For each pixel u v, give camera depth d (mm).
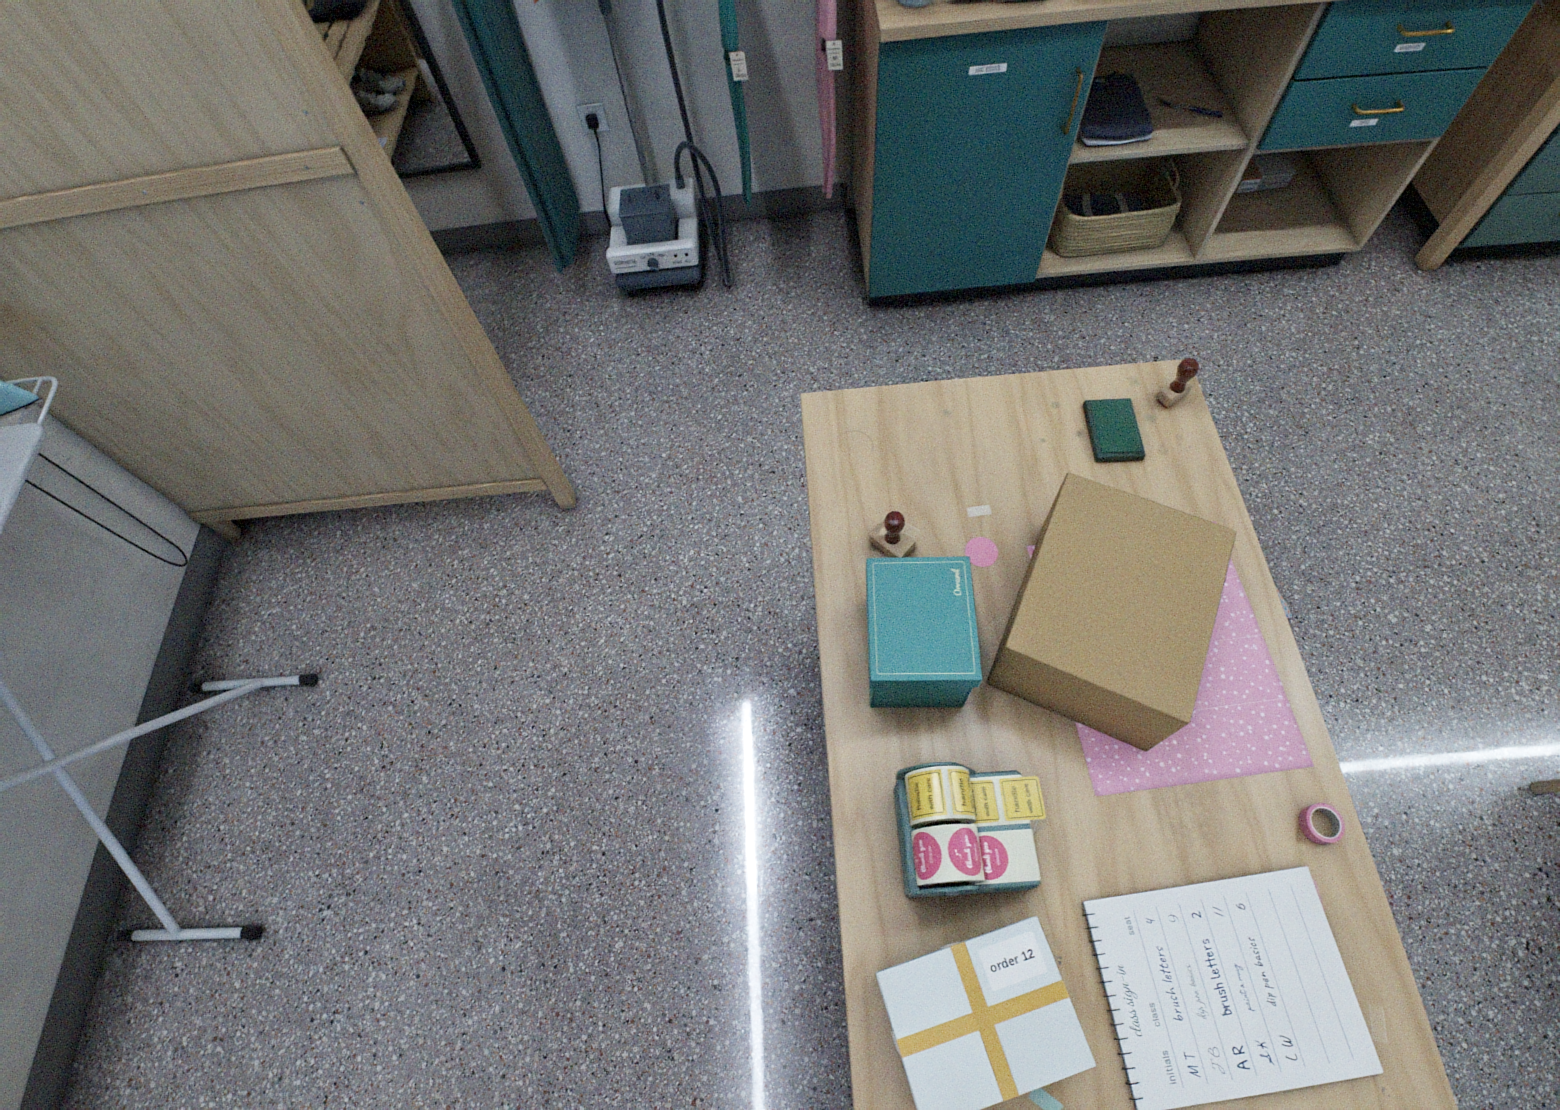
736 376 2334
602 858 1734
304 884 1763
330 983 1661
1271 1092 694
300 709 1964
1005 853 761
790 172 2499
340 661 2017
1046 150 1905
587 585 2054
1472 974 1478
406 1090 1556
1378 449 2031
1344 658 1788
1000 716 876
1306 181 2373
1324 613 1841
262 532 2231
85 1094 1595
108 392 1649
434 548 2151
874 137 1877
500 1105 1531
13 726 1571
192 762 1924
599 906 1688
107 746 1515
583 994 1611
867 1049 741
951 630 813
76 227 1280
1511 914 1518
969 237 2135
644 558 2076
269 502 2070
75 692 1720
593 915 1681
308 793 1861
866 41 1872
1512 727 1681
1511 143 1950
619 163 2439
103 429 1758
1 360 1541
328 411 1751
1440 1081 684
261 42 1043
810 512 1020
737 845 1722
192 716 1982
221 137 1160
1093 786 833
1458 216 2141
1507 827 1591
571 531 2136
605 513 2153
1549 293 2219
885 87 1747
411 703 1945
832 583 971
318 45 1068
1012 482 1014
